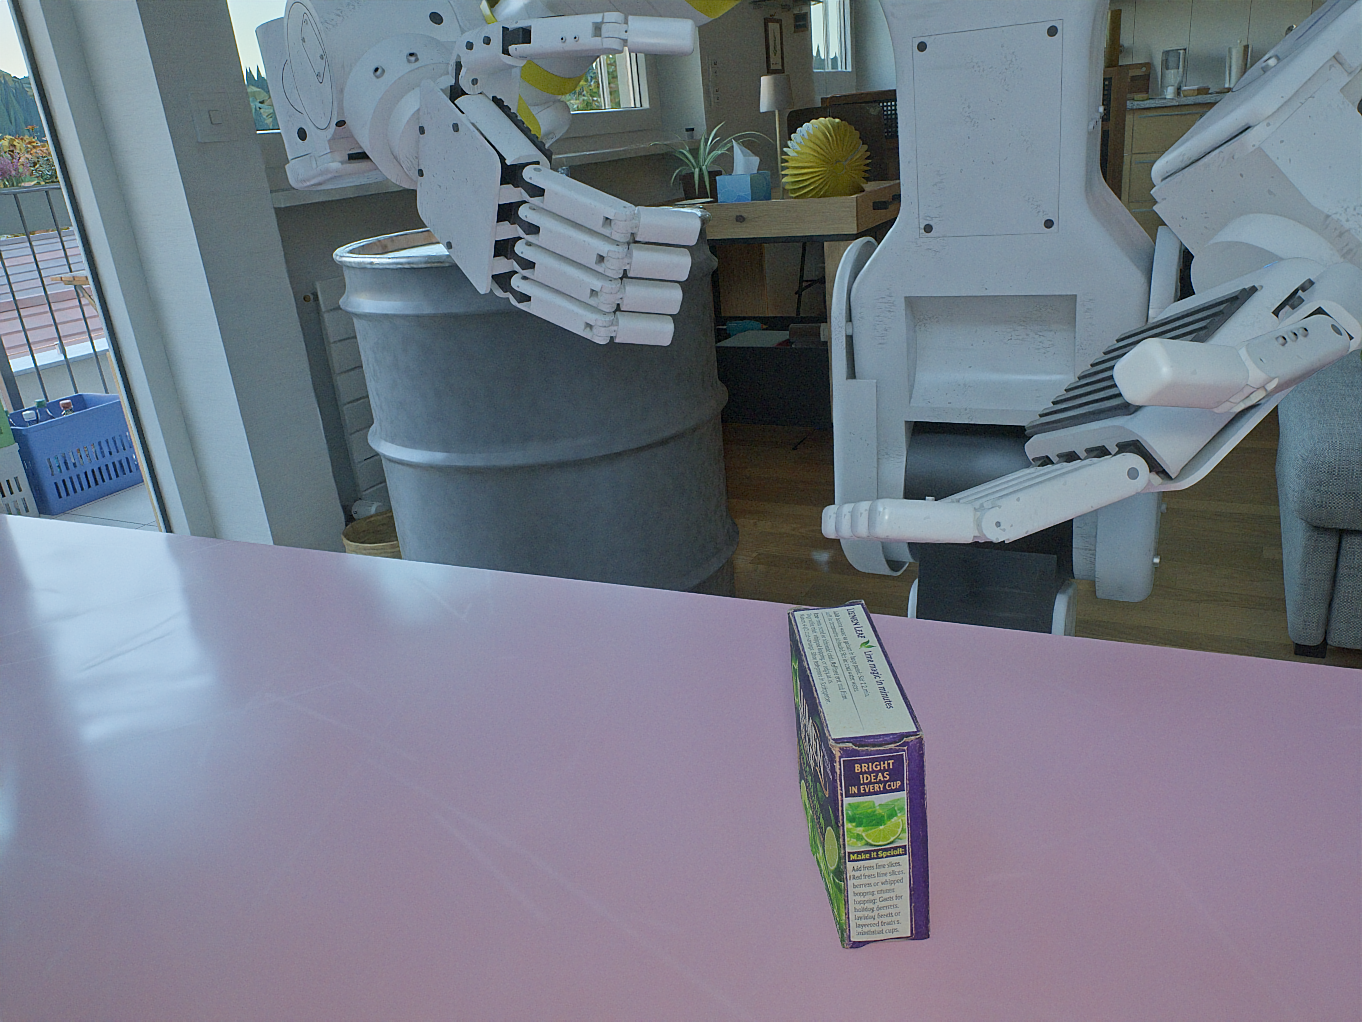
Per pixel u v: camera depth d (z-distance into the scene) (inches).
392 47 20.67
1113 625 79.97
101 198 77.08
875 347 27.94
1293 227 13.06
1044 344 27.04
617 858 13.77
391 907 13.27
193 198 76.10
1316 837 12.96
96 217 77.36
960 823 13.81
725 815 14.42
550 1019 11.36
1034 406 26.95
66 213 144.25
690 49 17.48
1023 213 24.69
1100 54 24.70
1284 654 73.81
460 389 60.00
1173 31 233.11
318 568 24.47
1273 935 11.56
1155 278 24.46
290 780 16.20
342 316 94.56
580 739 16.56
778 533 103.63
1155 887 12.40
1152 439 12.00
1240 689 16.21
